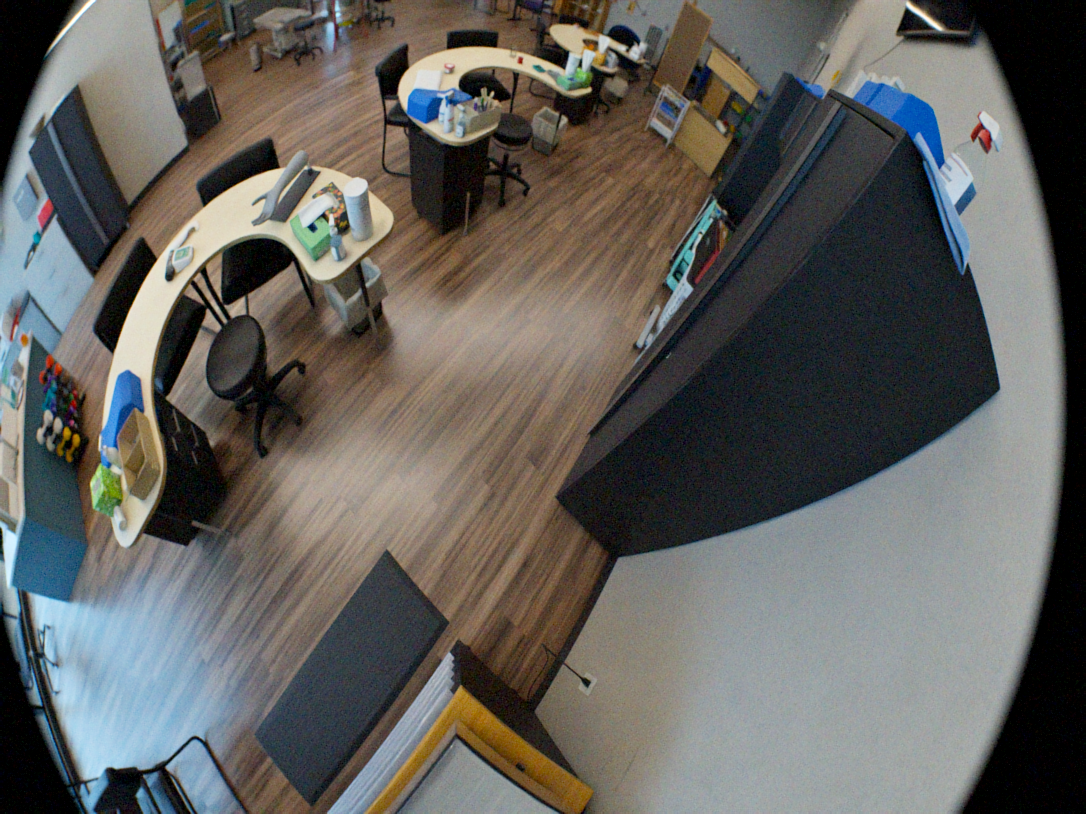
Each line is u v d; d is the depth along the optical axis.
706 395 0.695
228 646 1.051
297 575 1.325
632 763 0.619
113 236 1.377
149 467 0.623
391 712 1.213
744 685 0.497
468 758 0.435
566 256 2.496
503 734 0.623
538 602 1.576
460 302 2.115
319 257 1.149
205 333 1.584
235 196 1.176
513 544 1.658
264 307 1.772
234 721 0.900
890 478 0.366
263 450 1.443
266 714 0.996
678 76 4.262
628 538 1.409
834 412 0.452
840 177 0.324
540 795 0.458
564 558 1.687
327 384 1.716
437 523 1.609
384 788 0.517
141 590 0.886
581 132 3.410
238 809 0.665
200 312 1.205
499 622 1.500
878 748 0.134
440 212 2.092
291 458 1.519
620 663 1.009
